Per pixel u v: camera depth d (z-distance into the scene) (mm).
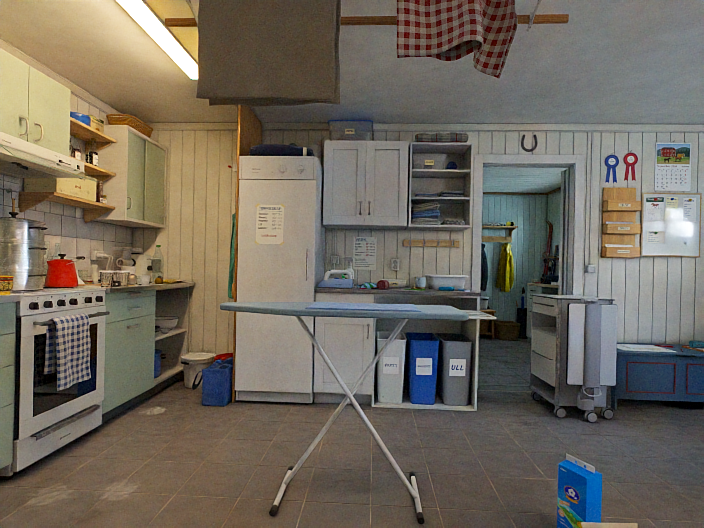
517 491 1903
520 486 1948
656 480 2033
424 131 3562
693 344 3198
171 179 3679
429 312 1652
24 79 2156
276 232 3002
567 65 2496
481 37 1190
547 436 2552
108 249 3363
